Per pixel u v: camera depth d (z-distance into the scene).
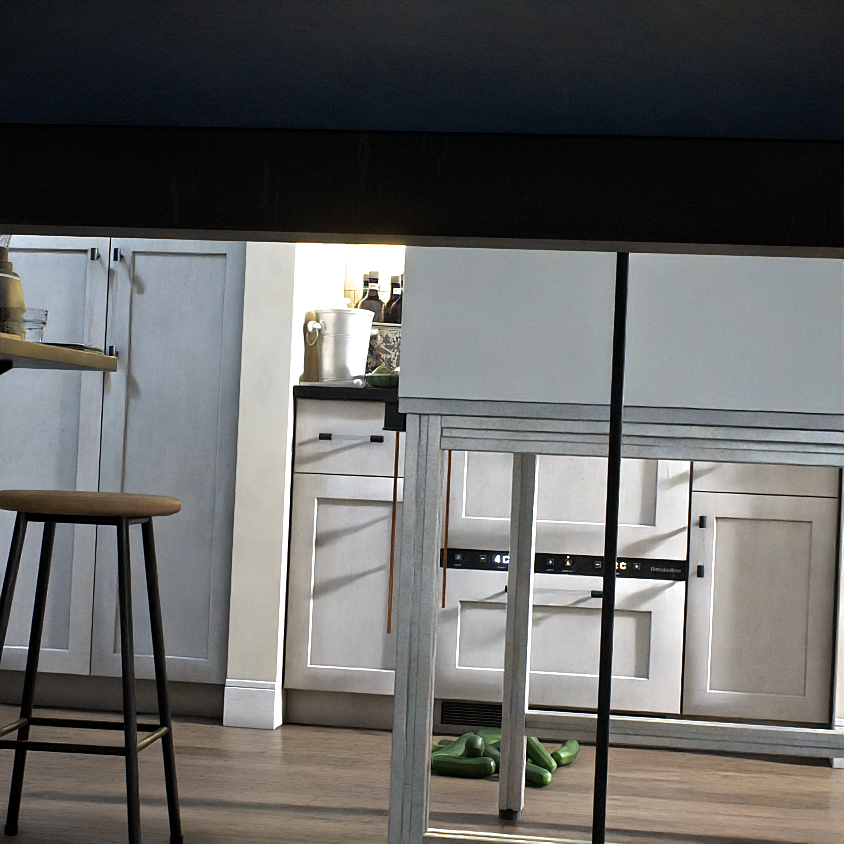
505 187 0.647
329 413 4.935
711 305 2.484
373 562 4.914
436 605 2.589
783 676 4.741
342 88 0.581
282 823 3.671
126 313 5.029
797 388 2.461
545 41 0.503
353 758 4.478
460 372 2.540
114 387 5.029
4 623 3.184
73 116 0.654
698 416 2.489
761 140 0.636
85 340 5.045
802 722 4.803
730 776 4.457
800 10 0.456
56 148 0.669
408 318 2.554
